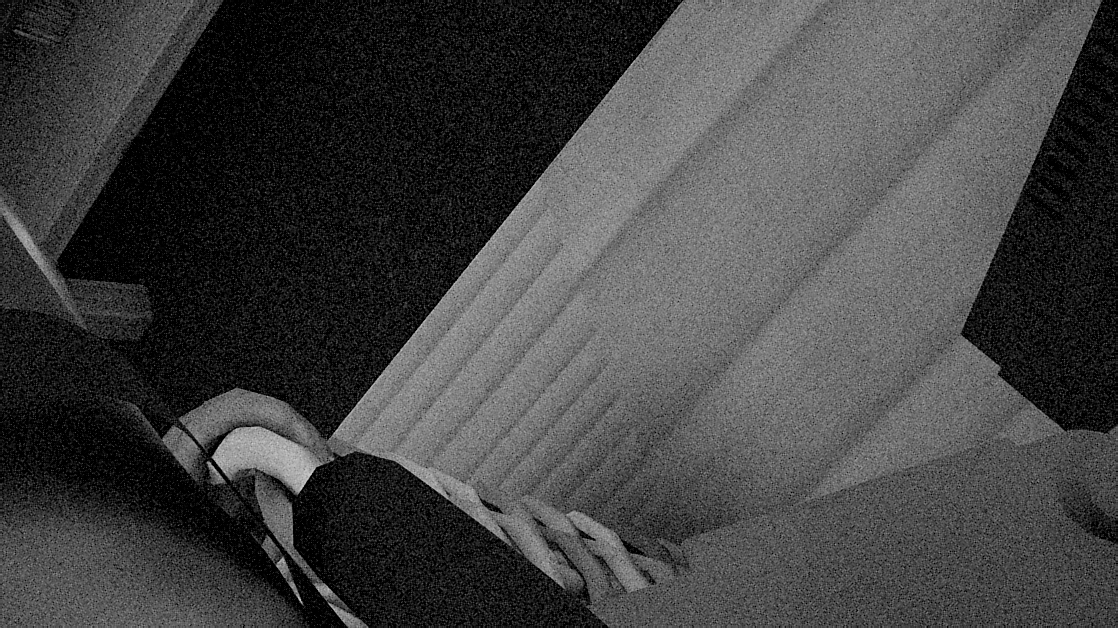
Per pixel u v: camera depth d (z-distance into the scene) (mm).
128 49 2336
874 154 600
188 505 123
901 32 595
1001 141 567
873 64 602
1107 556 128
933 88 586
